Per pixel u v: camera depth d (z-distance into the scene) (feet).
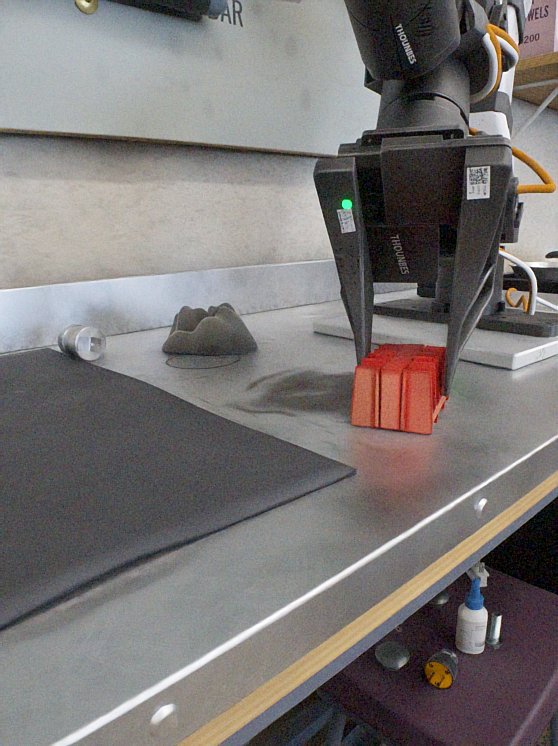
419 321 1.725
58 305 1.721
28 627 0.476
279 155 2.306
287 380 1.247
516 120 3.562
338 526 0.631
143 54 1.726
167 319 1.994
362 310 0.945
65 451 0.857
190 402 1.109
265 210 2.311
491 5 1.115
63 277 1.802
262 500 0.675
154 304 1.948
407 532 0.615
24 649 0.449
